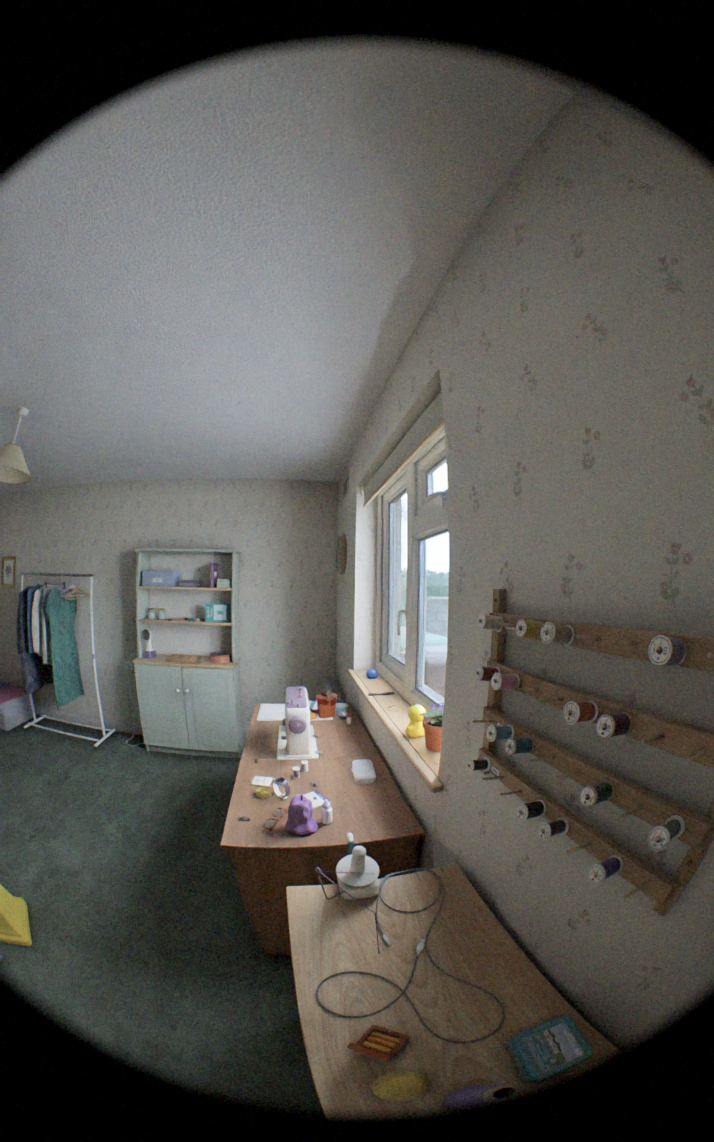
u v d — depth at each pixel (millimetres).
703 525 223
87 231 326
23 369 774
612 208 170
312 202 478
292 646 2952
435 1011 193
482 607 682
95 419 1448
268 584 2922
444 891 515
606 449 352
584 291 310
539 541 506
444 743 813
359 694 1925
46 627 2063
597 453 369
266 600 2915
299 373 1357
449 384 808
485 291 569
